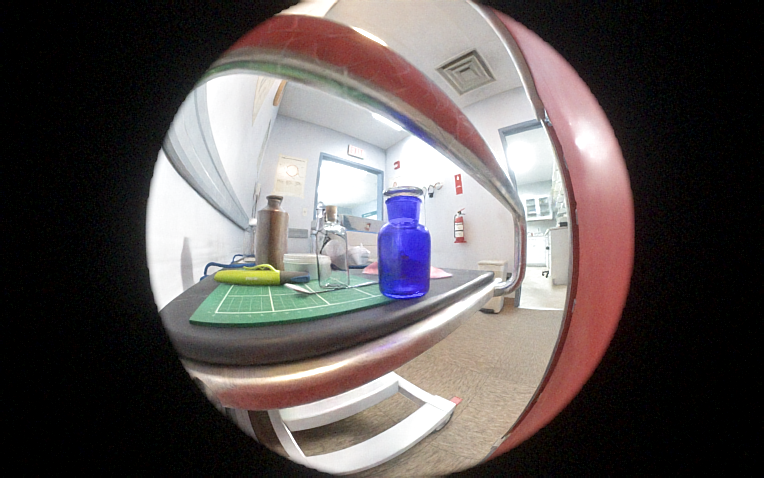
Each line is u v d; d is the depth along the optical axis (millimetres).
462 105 1912
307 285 203
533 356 597
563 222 1812
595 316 55
